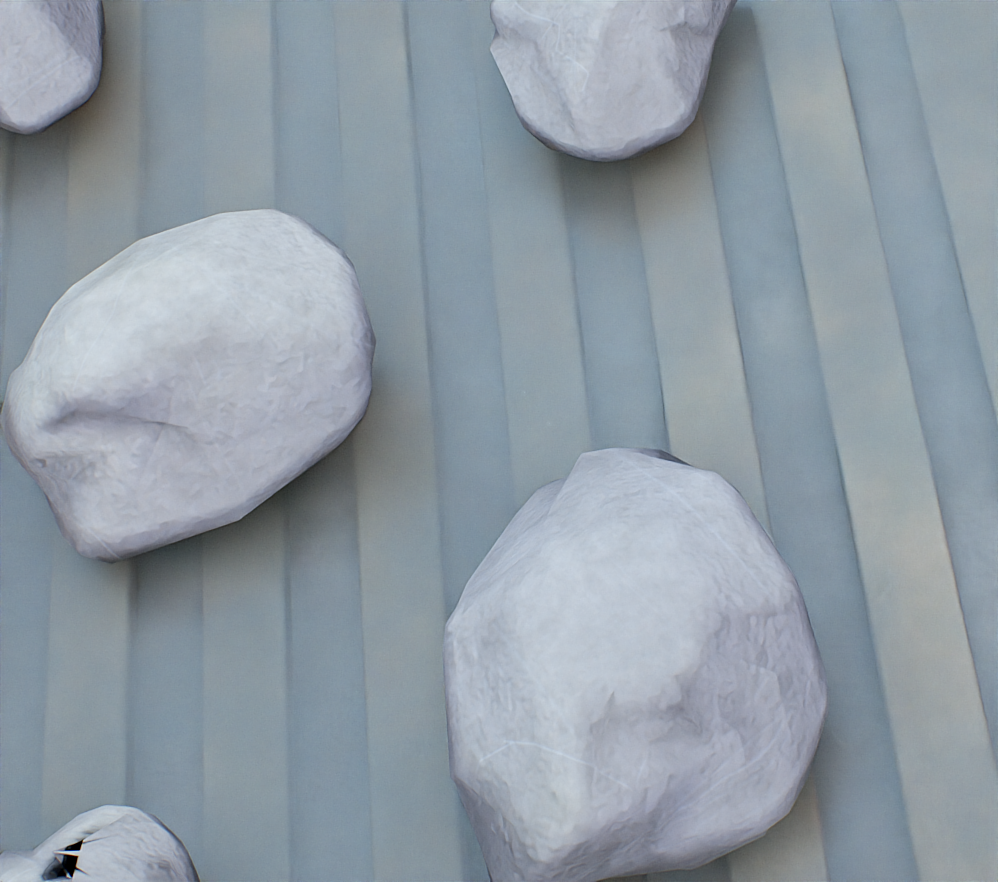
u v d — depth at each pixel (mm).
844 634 370
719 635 332
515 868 331
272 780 372
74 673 391
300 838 365
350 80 453
